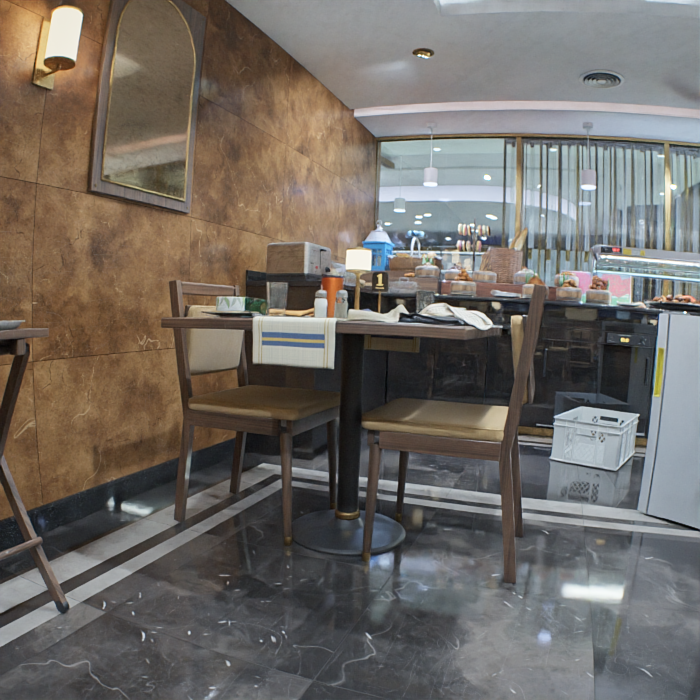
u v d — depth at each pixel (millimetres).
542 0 2302
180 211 2328
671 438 2089
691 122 3340
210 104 2416
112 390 2093
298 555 1784
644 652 1210
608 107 3453
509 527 1592
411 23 2600
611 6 2190
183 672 1120
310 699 1066
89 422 1988
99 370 2013
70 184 1737
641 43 2445
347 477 1929
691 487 2021
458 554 1830
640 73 2814
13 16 1322
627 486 2638
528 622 1387
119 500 2160
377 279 2129
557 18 2361
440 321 1445
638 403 3546
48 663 1076
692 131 3506
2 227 1503
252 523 2042
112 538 1805
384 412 1708
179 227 2362
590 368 3607
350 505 1948
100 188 1852
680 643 1233
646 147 4063
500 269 4187
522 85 3303
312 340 1439
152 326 2282
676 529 2036
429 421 1621
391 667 1191
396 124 4257
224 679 1111
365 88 3581
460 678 1149
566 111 3595
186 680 1093
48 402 1786
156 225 2215
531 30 2535
